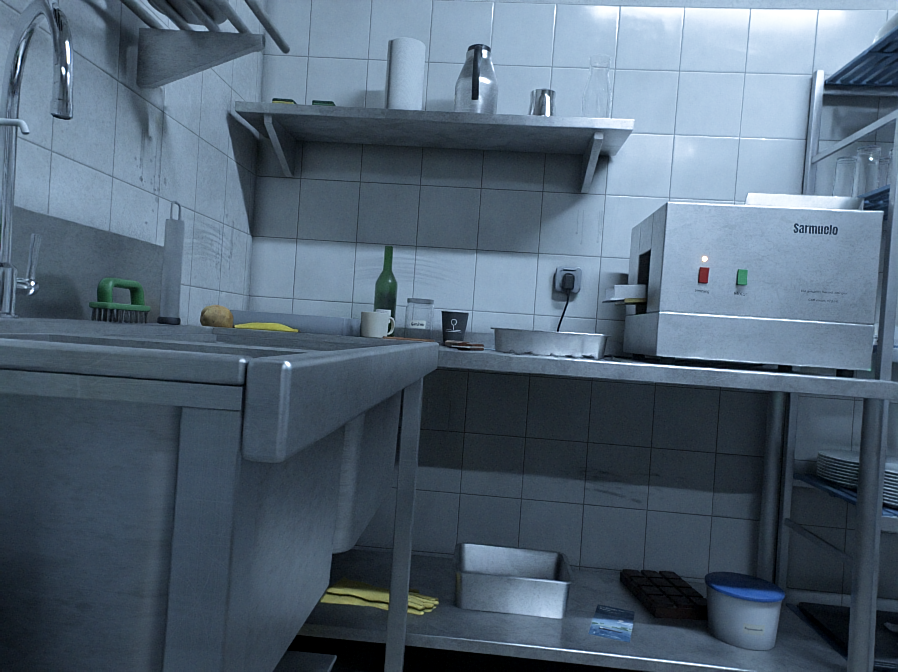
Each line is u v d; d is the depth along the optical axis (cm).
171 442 46.5
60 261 126.6
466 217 226.5
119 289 146.6
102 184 143.3
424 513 227.7
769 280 168.7
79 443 46.3
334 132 216.1
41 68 123.1
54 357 42.4
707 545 221.2
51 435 46.5
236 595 43.8
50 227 123.2
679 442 221.7
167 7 141.2
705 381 159.0
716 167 220.7
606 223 223.2
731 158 220.4
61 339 99.7
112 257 143.2
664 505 222.1
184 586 42.9
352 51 229.0
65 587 46.7
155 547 46.6
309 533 79.5
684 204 170.0
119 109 147.9
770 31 219.5
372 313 198.1
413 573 206.8
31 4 95.7
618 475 223.1
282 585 70.1
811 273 168.0
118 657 46.6
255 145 228.8
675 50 221.6
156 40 150.0
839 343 167.5
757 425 220.0
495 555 205.3
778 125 219.4
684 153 221.4
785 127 219.2
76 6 131.8
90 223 140.0
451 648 165.4
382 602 182.8
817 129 214.6
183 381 42.0
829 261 167.7
